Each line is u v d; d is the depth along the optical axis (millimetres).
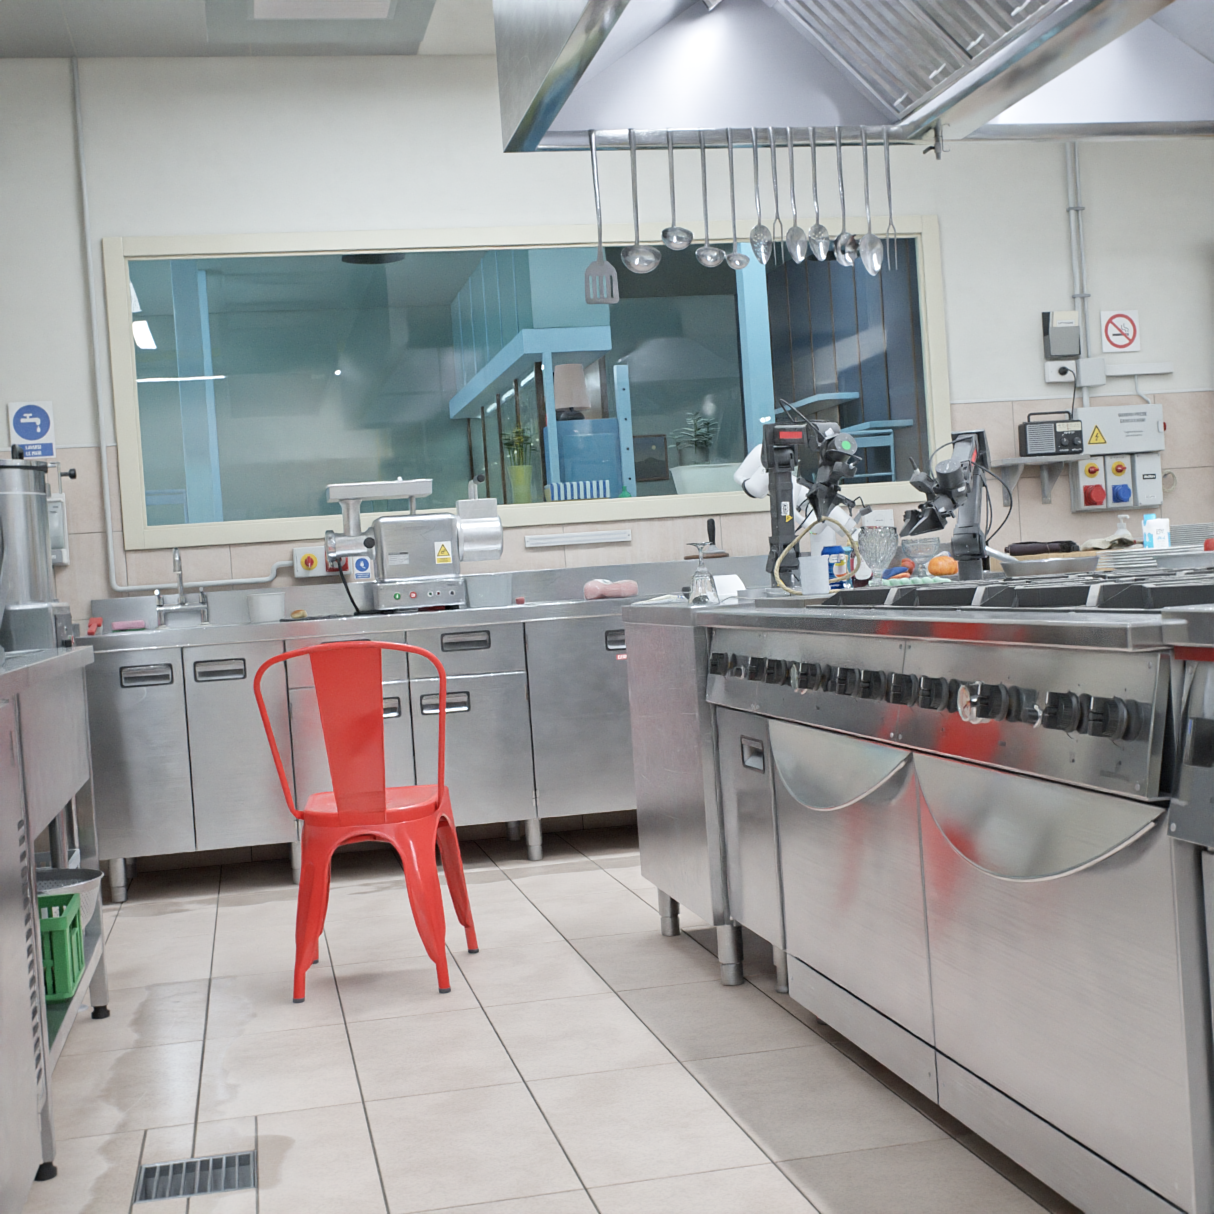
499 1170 2898
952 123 4767
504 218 6653
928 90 4672
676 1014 3836
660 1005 3925
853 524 6271
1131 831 2099
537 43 4146
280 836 5816
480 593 6608
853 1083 3245
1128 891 2153
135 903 5742
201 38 6209
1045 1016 2411
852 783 3030
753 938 4561
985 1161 2790
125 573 6371
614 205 6738
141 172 6386
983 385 7044
